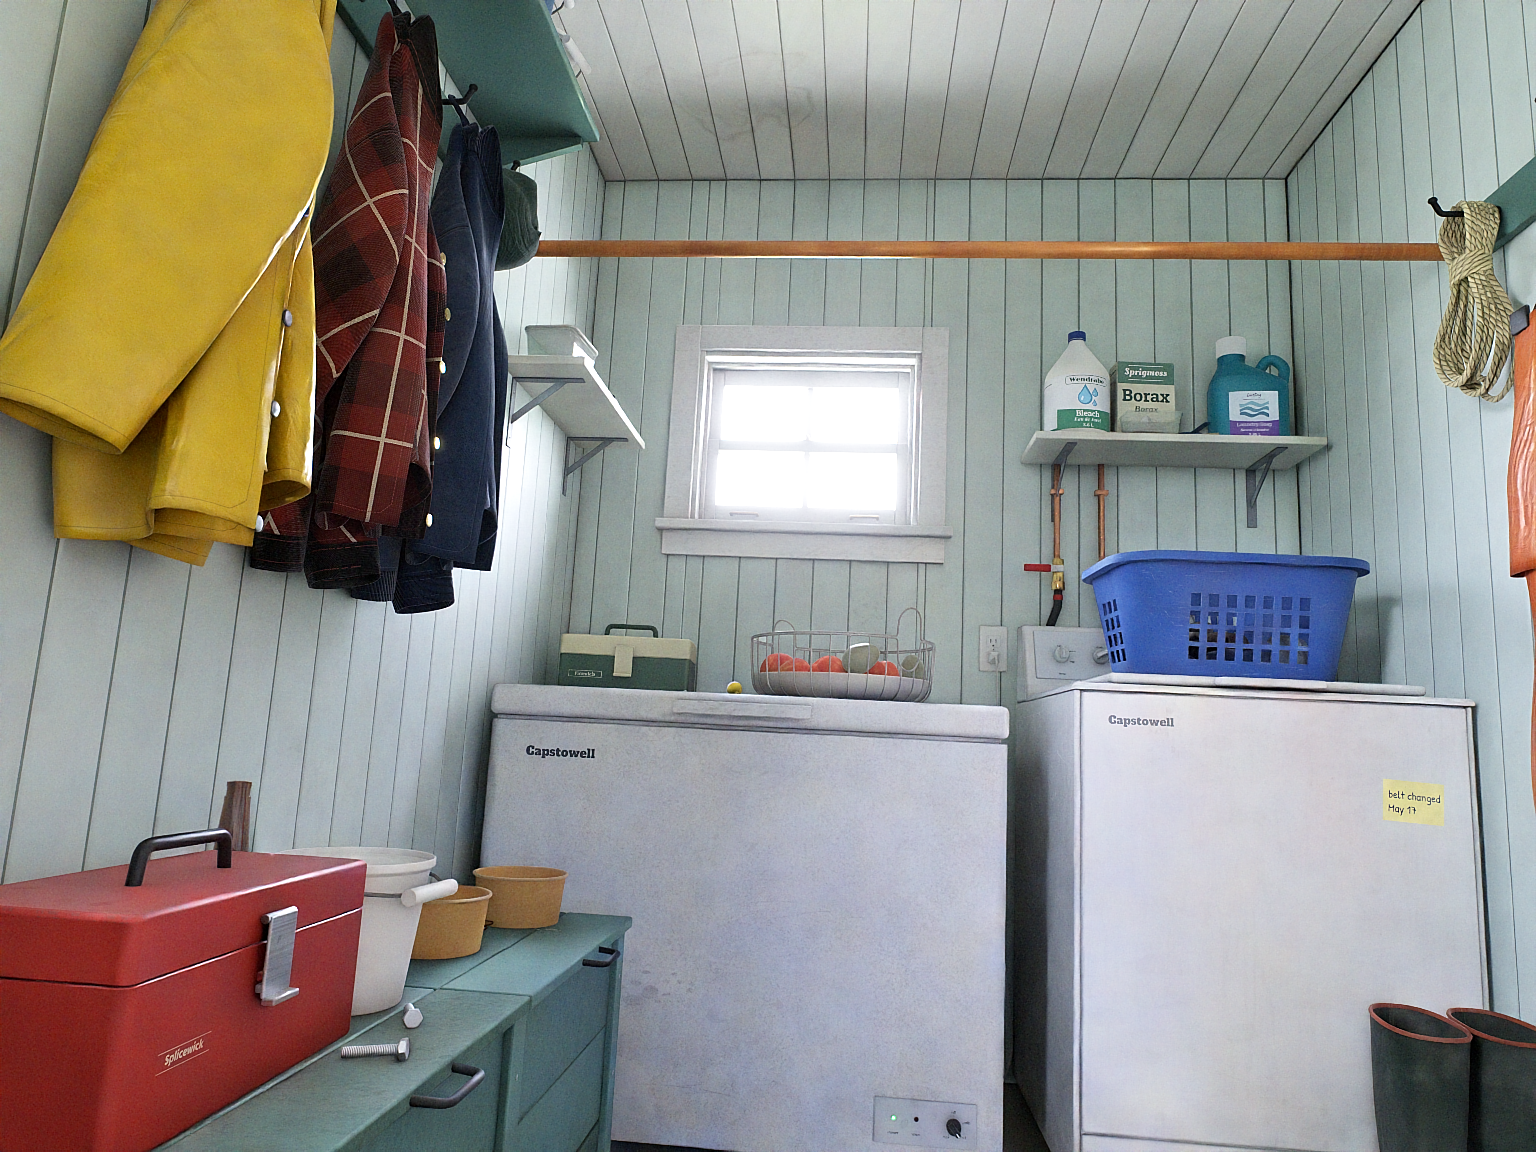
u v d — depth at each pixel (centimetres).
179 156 91.2
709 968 184.0
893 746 187.5
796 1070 179.7
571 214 252.1
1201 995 170.0
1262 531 249.7
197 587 114.0
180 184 90.8
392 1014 105.5
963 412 261.8
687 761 190.6
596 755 192.4
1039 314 264.3
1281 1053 167.4
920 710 187.8
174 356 87.8
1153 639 192.5
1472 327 172.9
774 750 189.4
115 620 101.5
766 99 243.0
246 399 93.6
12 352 81.6
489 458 149.7
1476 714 175.5
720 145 262.9
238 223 93.0
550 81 176.3
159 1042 69.3
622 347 273.5
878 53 224.8
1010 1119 211.1
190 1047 72.7
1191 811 175.0
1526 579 149.0
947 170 268.9
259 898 80.9
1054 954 189.7
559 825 190.8
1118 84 230.9
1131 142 252.6
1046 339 263.0
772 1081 179.8
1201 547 250.4
